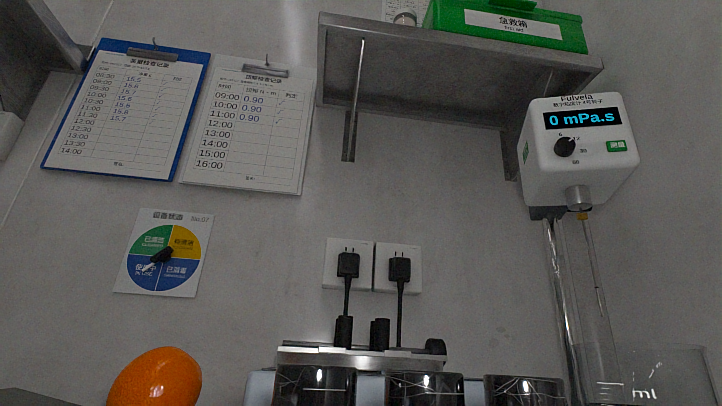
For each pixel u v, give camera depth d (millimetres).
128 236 639
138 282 608
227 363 583
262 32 871
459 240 728
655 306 583
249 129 743
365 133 798
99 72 745
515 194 791
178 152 703
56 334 565
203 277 630
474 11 670
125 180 678
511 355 653
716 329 491
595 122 445
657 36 632
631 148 424
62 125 690
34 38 701
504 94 778
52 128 698
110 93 730
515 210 775
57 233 624
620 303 651
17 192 640
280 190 700
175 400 349
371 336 452
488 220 756
